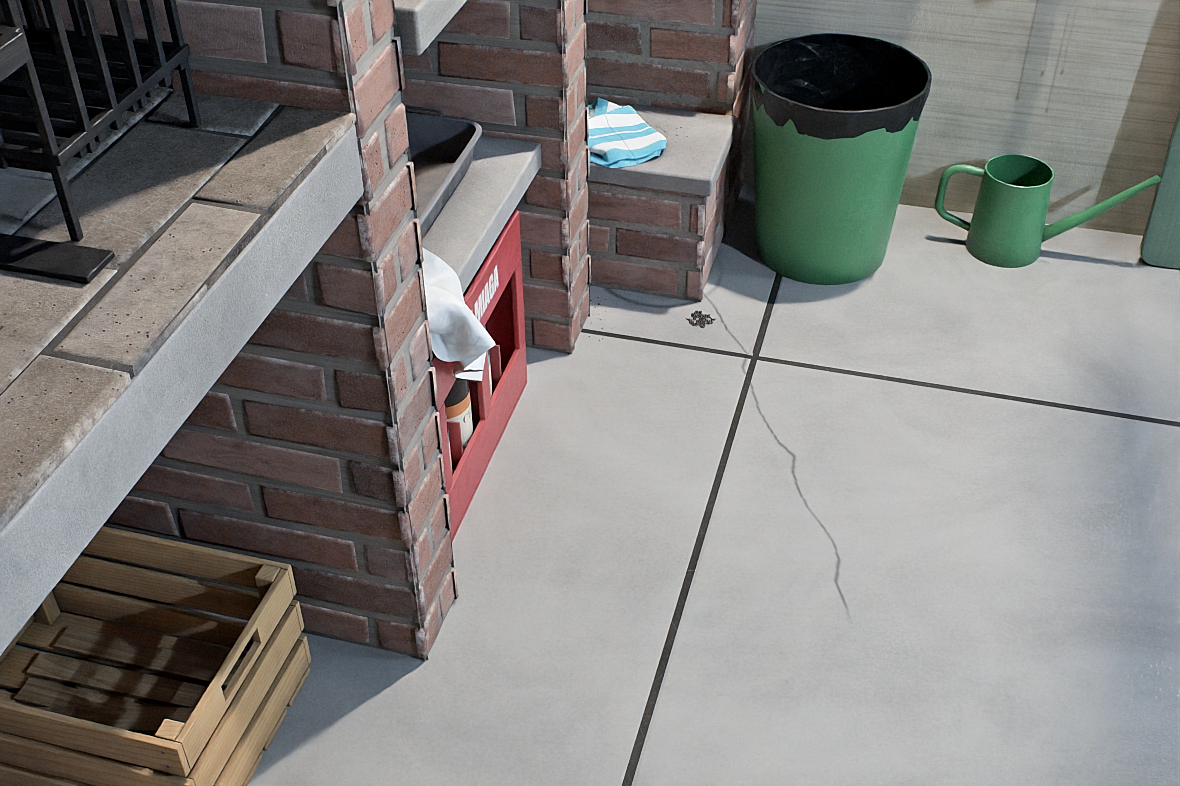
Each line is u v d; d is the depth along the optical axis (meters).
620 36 2.364
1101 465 2.058
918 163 2.588
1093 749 1.658
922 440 2.107
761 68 2.376
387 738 1.681
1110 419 2.142
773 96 2.238
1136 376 2.226
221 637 1.763
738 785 1.623
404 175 1.419
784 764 1.645
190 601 1.732
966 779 1.626
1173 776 1.627
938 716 1.699
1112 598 1.849
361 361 1.473
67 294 1.039
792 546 1.931
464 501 1.972
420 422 1.601
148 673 1.756
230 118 1.259
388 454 1.550
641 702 1.720
